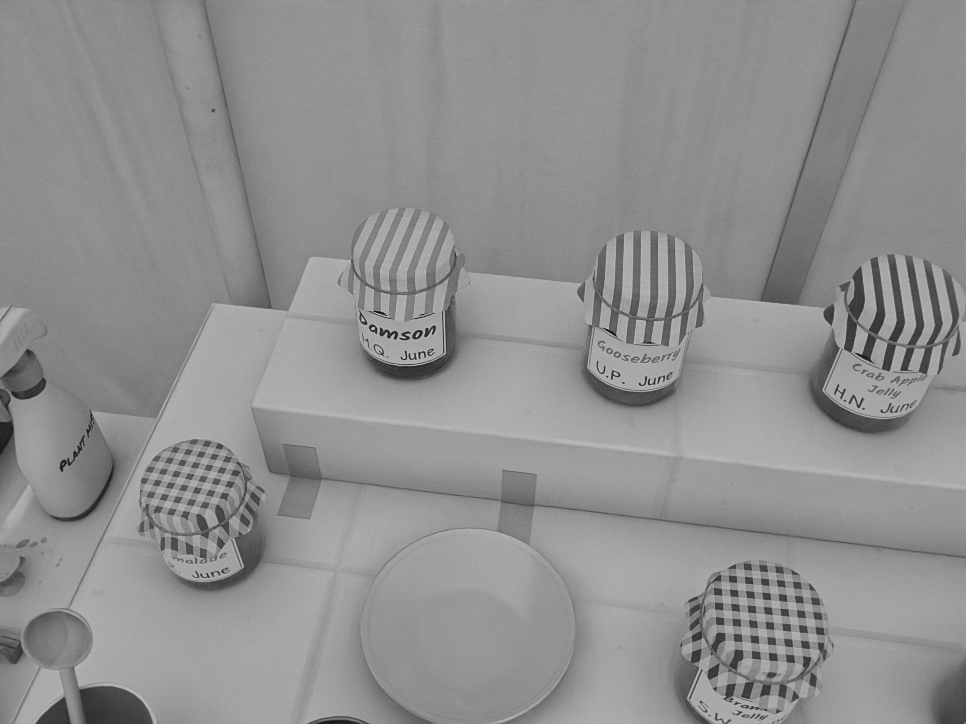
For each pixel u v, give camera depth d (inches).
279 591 25.19
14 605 32.61
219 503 22.90
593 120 29.17
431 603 24.75
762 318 27.88
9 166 33.84
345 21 27.97
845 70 26.70
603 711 23.05
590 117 29.11
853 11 25.47
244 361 30.83
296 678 23.56
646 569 25.72
